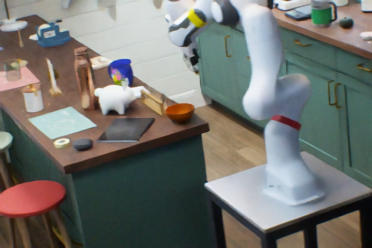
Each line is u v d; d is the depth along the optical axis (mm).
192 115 3734
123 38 6002
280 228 2887
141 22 6025
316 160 3279
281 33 5101
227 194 3117
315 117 5027
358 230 4527
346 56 4559
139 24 6023
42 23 5454
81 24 5847
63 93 4201
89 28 5878
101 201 3557
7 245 4851
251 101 2908
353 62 4516
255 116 2922
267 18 2899
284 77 2989
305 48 4906
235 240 4592
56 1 5730
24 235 3811
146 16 6028
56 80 4394
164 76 6215
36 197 3859
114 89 3832
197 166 3702
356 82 4540
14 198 3876
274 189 3056
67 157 3491
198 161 3697
